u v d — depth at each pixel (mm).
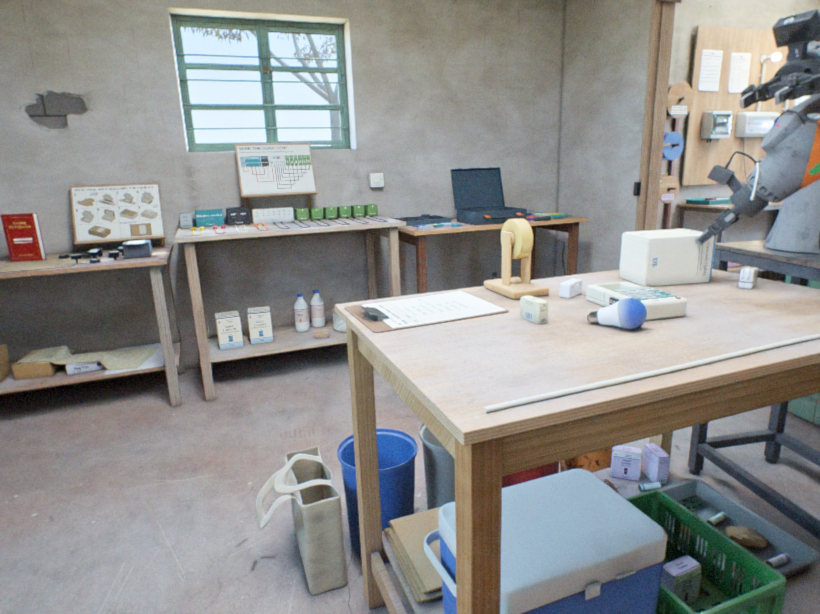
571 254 3449
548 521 1013
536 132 3782
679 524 1300
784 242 1628
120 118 2865
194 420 2602
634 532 976
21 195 2786
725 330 997
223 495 1989
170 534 1785
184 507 1926
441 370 851
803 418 2379
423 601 1212
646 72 3057
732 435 2024
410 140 3468
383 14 3228
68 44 2712
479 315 1141
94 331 3057
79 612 1478
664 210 4370
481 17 3450
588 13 3436
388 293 3658
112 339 3100
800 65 1012
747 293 1257
